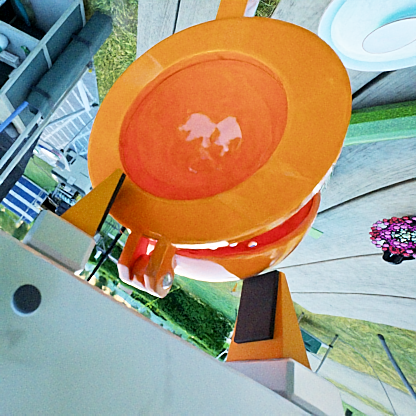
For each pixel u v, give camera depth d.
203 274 0.131
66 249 0.088
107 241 10.034
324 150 0.093
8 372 0.061
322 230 0.730
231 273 0.126
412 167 0.459
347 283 0.879
